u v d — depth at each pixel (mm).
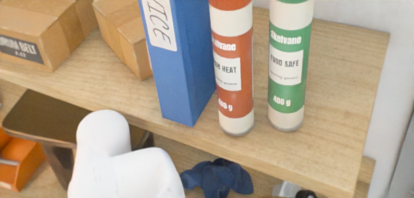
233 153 583
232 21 474
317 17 785
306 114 615
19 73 737
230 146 584
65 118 878
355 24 758
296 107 567
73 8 746
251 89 557
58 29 722
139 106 655
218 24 483
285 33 491
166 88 585
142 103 659
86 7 781
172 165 537
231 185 937
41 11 730
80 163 548
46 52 705
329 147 570
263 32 765
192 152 1057
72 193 526
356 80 657
